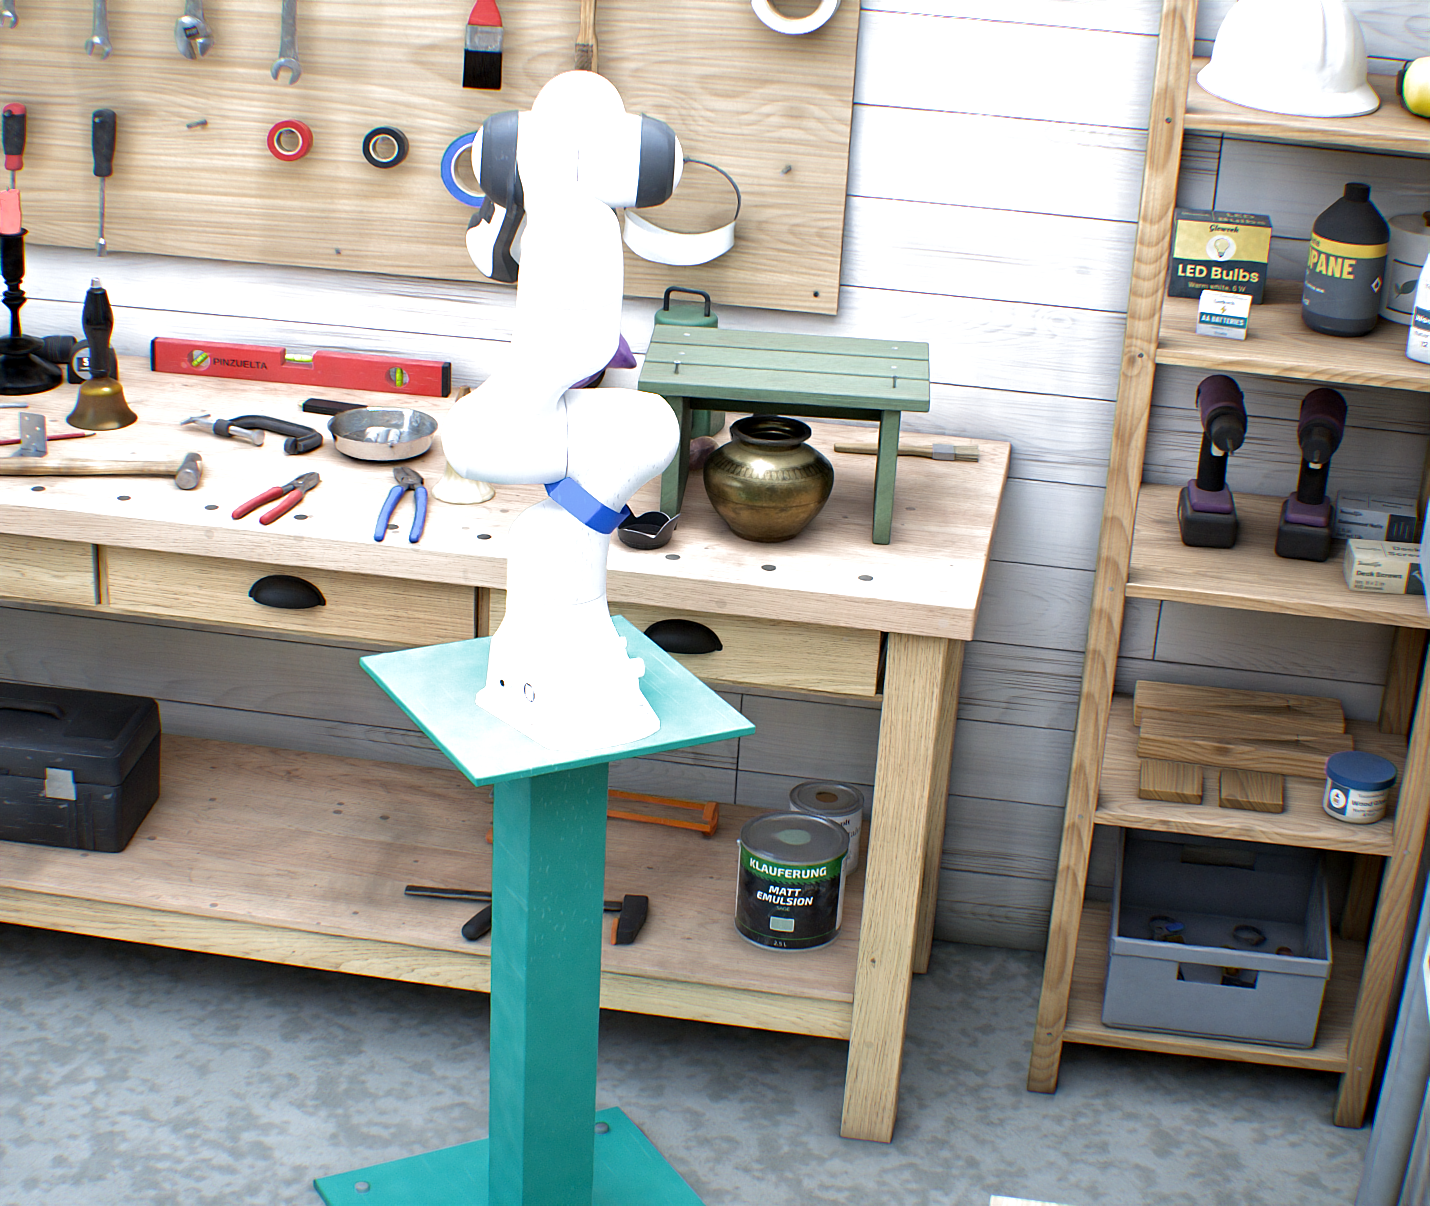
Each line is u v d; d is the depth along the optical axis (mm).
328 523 3349
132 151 3776
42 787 3741
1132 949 3633
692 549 3326
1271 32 3183
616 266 2745
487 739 2904
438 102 3668
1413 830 3466
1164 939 3868
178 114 3740
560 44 3604
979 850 4049
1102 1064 3817
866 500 3514
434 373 3803
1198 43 3475
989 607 3874
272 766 4064
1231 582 3410
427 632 3405
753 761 4050
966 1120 3670
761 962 3598
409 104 3677
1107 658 3437
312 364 3849
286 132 3660
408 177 3723
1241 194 3552
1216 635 3831
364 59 3660
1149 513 3627
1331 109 3160
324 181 3747
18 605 4160
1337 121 3139
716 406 3468
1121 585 3390
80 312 3924
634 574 3257
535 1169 3254
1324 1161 3602
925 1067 3792
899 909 3447
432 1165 3490
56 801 3750
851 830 3802
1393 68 3443
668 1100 3684
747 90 3587
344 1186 3434
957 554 3353
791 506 3298
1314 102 3166
